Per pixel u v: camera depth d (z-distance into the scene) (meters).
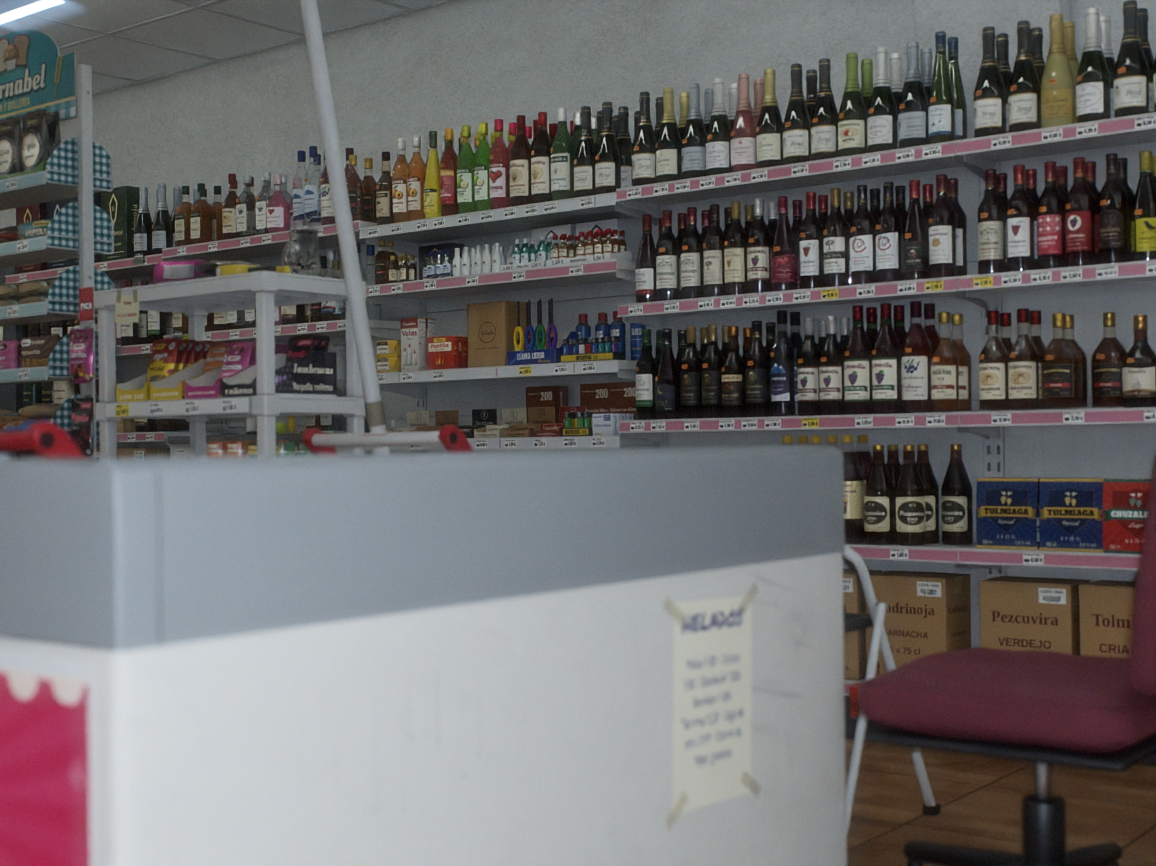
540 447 5.133
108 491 1.400
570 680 1.926
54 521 1.454
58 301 4.252
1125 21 3.969
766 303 4.587
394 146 6.118
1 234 4.389
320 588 1.590
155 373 4.111
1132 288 4.145
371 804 1.645
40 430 2.146
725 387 4.702
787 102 4.996
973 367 4.429
